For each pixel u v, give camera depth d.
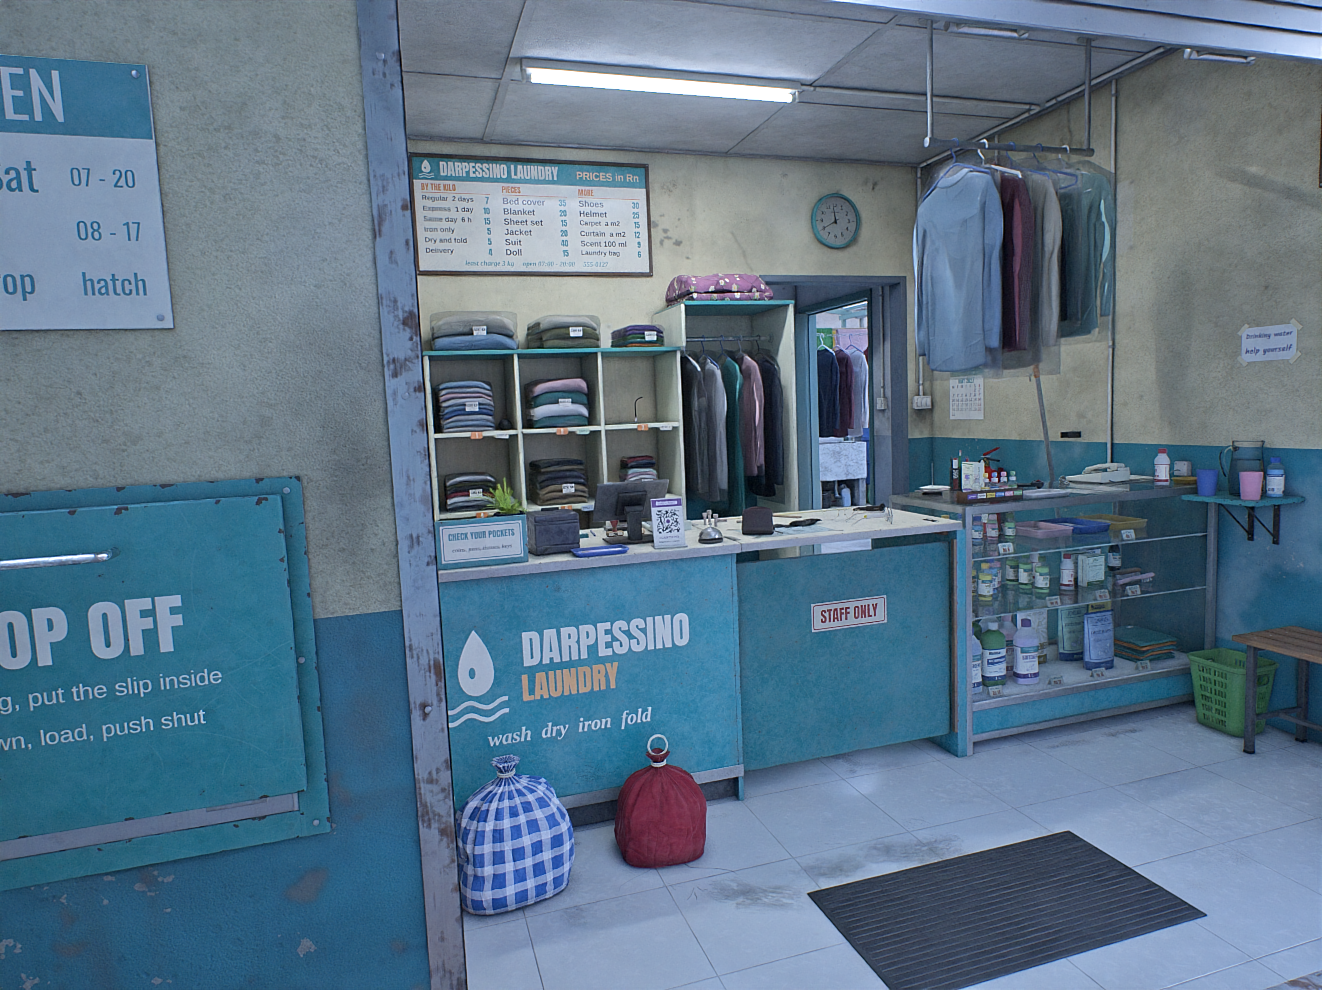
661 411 4.537
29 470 0.958
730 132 4.270
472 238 4.256
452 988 1.158
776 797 2.854
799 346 6.688
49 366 0.955
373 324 1.057
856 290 5.931
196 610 1.002
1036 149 3.262
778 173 4.744
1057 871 2.328
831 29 3.136
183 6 0.965
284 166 1.011
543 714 2.602
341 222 1.036
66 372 0.961
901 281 5.041
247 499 1.008
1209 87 3.325
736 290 4.235
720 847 2.546
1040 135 4.187
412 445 1.080
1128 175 3.713
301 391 1.038
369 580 1.082
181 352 0.995
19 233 0.932
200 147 0.982
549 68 3.306
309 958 1.100
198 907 1.053
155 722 0.998
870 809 2.742
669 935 2.132
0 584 0.938
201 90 0.978
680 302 4.343
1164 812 2.642
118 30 0.948
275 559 1.023
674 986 1.943
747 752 2.857
